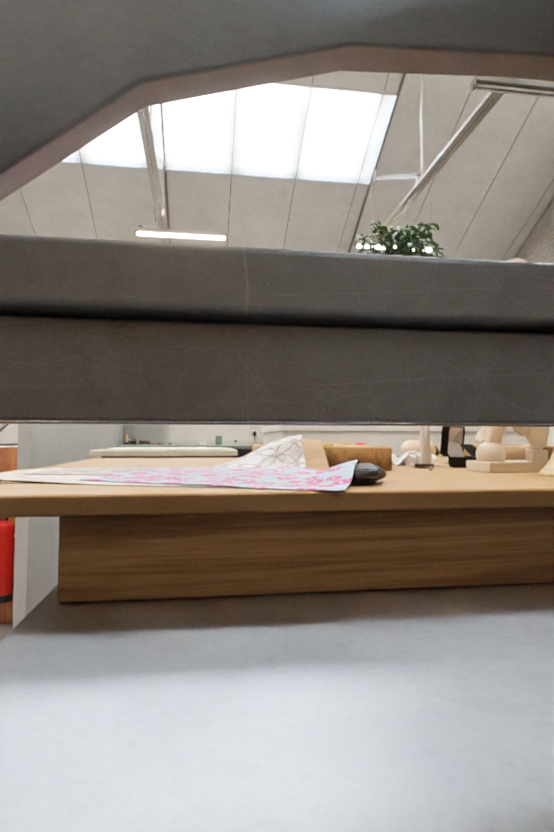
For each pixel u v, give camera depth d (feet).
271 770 0.705
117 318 0.737
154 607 1.387
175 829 0.598
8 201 32.070
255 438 20.788
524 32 1.159
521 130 30.329
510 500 1.549
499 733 0.794
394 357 0.790
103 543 1.436
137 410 0.732
